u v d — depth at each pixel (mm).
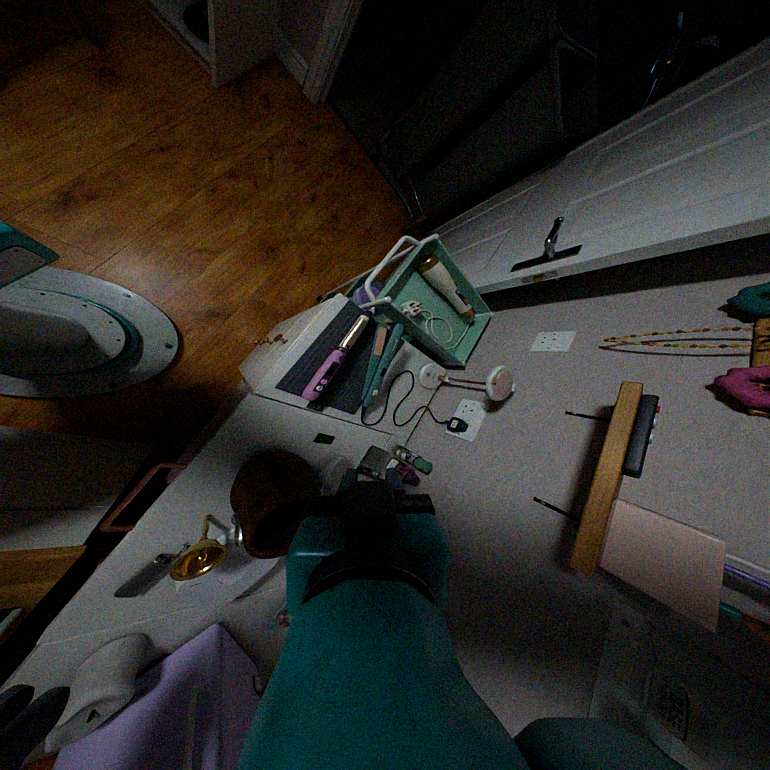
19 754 143
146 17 709
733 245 456
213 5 627
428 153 1073
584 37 824
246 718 357
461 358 699
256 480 283
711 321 406
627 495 344
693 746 176
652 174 518
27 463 523
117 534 738
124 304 739
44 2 603
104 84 679
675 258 513
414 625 82
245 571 393
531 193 882
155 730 293
